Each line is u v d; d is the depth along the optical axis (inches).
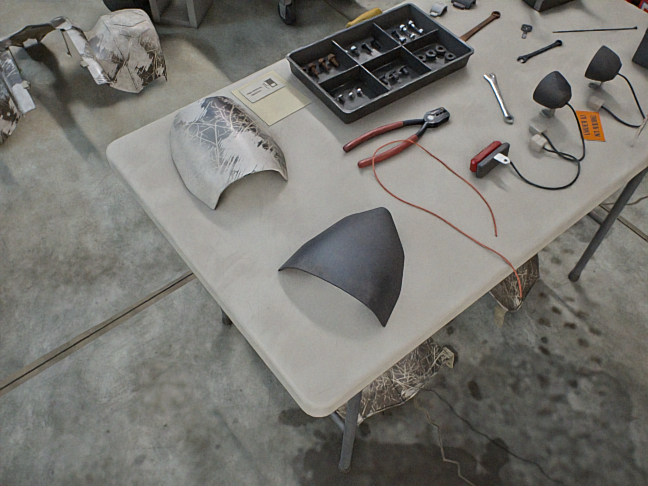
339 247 36.35
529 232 39.56
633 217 77.75
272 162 40.38
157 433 60.62
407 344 34.87
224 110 42.80
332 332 35.11
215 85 91.15
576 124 45.56
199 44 96.83
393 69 48.74
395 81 47.89
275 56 95.36
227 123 41.89
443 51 49.55
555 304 70.06
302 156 43.14
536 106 46.64
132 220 76.10
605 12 54.09
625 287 71.56
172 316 68.32
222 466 58.87
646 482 58.58
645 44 48.30
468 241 39.05
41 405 62.05
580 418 62.22
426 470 58.97
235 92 46.90
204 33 98.49
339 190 41.36
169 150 43.27
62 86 90.51
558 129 45.21
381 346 34.64
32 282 70.58
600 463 59.59
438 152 43.60
